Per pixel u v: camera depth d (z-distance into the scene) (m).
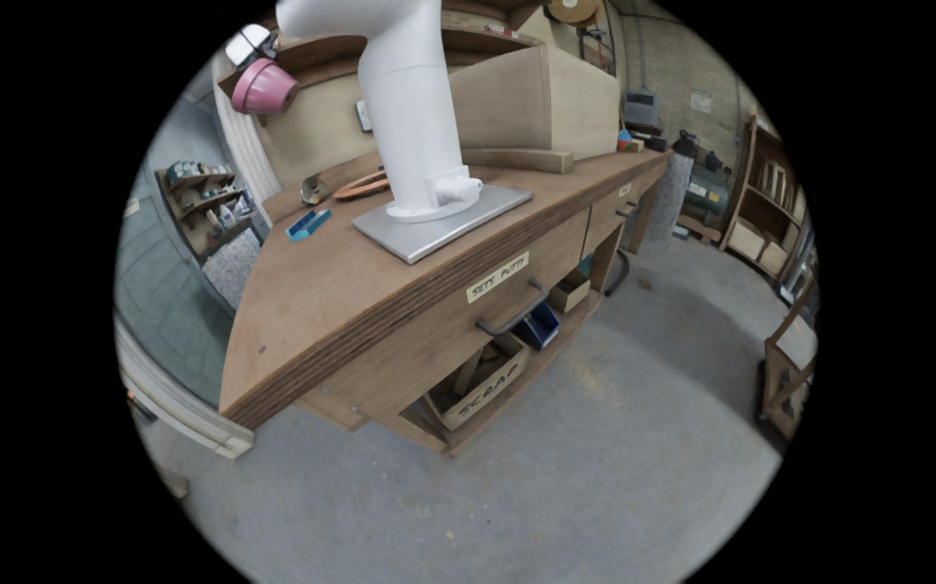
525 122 0.359
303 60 0.283
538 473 0.664
